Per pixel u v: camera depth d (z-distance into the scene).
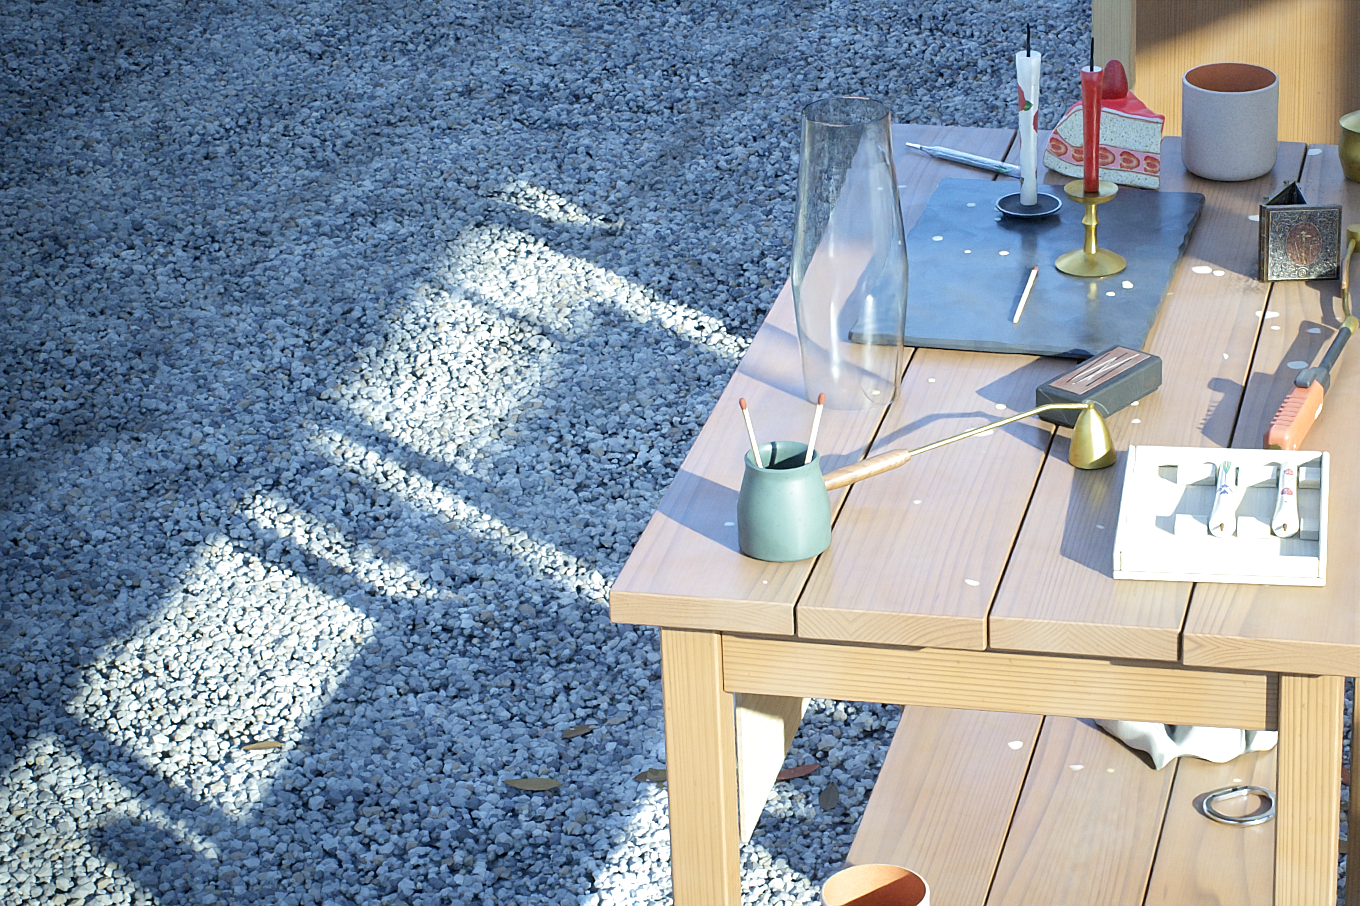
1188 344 2.800
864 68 5.806
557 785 3.779
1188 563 2.434
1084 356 2.767
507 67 5.835
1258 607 2.407
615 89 5.725
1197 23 4.323
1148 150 3.083
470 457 4.514
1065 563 2.468
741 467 2.609
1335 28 4.297
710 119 5.593
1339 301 2.874
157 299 4.987
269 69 5.828
